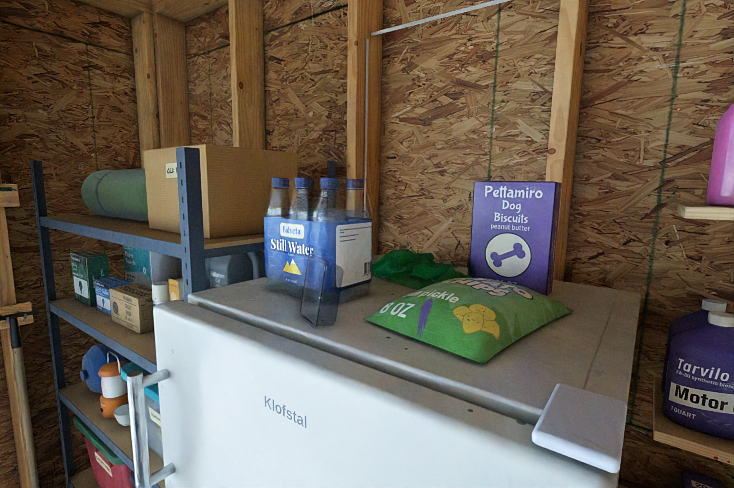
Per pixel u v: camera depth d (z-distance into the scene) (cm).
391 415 37.7
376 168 133.2
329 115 145.9
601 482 27.7
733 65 80.3
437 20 116.8
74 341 185.7
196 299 69.4
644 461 97.6
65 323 182.0
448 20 114.8
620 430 30.9
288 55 155.0
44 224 149.5
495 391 38.7
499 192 74.8
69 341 184.1
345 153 143.4
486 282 60.9
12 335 150.2
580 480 28.2
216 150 98.6
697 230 86.6
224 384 55.0
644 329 94.6
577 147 98.7
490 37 108.3
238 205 105.2
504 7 105.3
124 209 140.4
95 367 156.0
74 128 177.2
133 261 165.6
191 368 60.2
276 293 72.3
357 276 68.7
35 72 164.3
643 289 93.8
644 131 90.3
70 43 172.8
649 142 89.9
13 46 158.0
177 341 61.9
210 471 60.2
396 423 37.4
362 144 125.6
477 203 77.4
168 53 190.0
